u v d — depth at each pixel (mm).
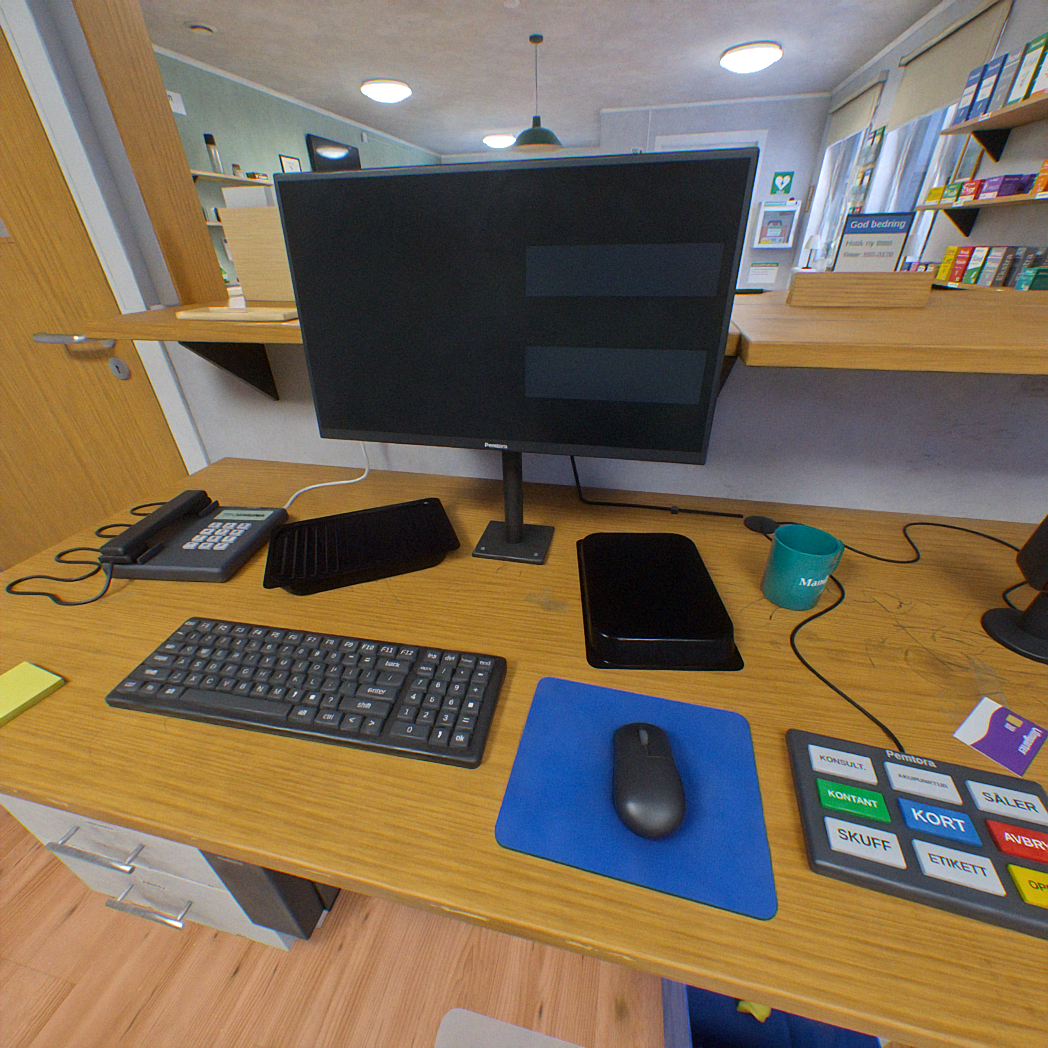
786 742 479
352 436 685
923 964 339
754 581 717
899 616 646
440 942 942
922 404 791
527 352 581
